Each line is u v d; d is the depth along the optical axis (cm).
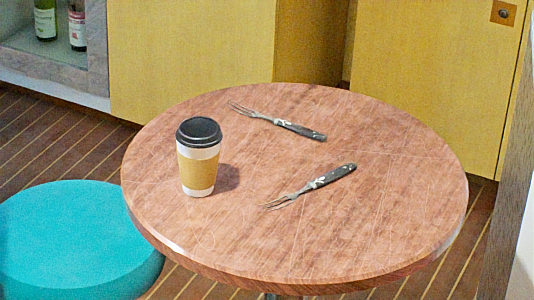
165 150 163.7
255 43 298.8
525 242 183.9
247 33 298.3
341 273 141.3
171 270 286.4
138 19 312.8
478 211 314.8
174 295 278.0
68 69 334.9
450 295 282.8
